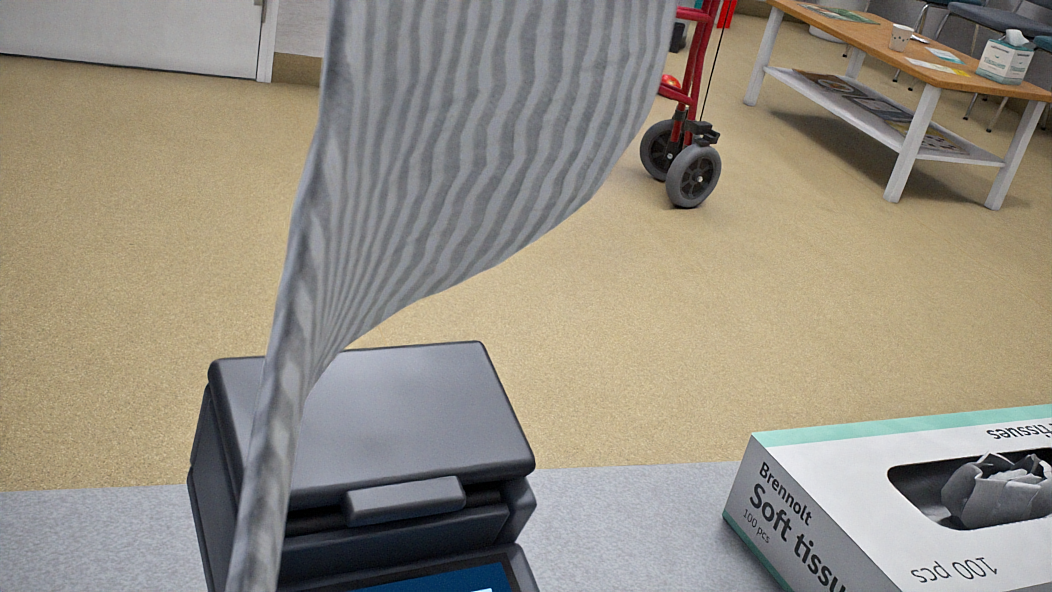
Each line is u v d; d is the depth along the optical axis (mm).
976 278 3078
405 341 2057
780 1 4211
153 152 2637
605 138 163
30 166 2415
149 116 2854
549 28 138
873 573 418
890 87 5422
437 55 124
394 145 127
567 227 2766
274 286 2146
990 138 4828
